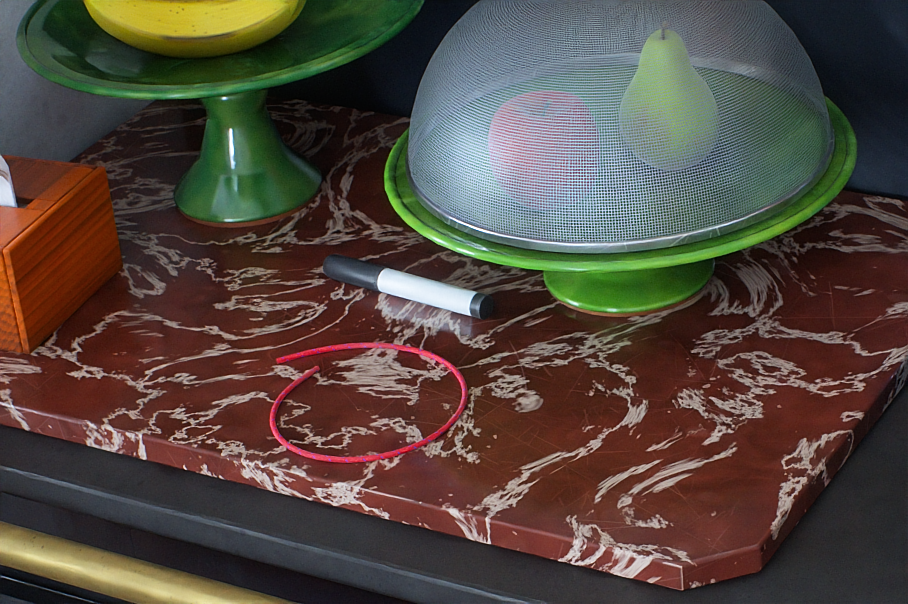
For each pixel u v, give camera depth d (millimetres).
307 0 1991
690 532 1591
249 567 1713
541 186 1790
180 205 1983
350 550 1635
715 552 1572
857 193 1943
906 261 1852
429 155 1743
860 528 1617
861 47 1891
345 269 1868
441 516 1635
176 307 1869
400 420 1721
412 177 1783
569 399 1728
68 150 2112
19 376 1803
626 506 1619
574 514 1616
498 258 1697
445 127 1726
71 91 2100
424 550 1630
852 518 1627
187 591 1637
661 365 1756
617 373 1751
